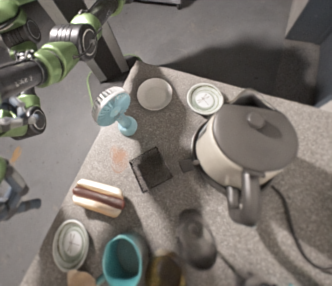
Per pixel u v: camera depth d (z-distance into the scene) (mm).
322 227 387
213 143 339
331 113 473
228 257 403
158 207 479
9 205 322
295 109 498
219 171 378
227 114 334
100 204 488
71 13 969
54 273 474
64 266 460
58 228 499
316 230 388
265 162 287
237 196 395
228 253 406
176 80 635
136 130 591
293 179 434
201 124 546
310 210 403
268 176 308
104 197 489
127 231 455
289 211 406
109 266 398
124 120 530
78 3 936
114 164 560
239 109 333
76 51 465
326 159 435
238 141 308
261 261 388
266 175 301
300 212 406
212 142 343
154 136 567
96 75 1425
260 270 383
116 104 439
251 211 278
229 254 405
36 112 672
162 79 651
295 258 378
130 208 495
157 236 452
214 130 330
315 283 355
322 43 1403
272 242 396
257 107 362
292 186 429
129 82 683
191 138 535
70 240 491
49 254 496
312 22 1335
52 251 498
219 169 371
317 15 1284
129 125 573
